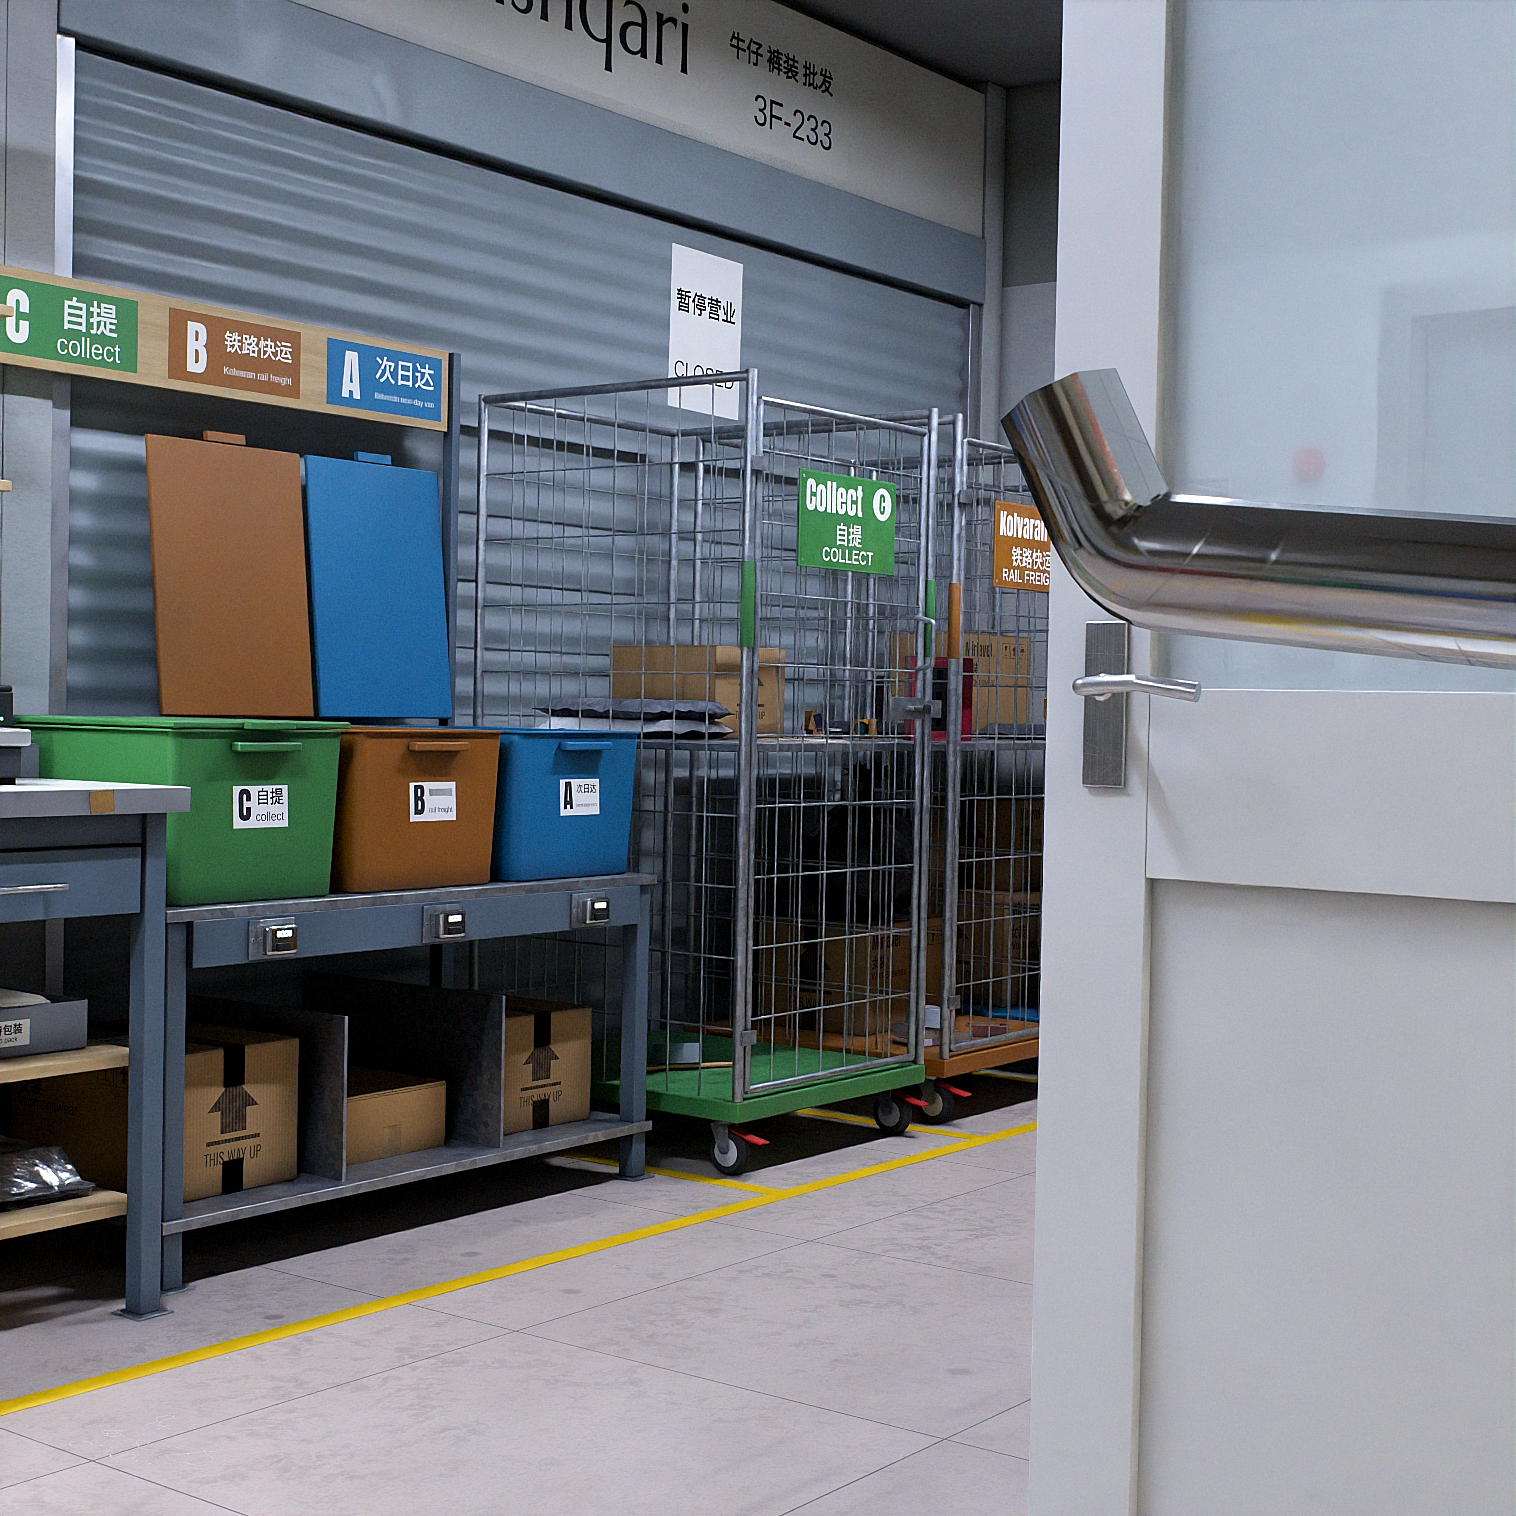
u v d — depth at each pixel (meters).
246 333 4.551
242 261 4.669
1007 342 7.013
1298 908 1.926
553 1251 4.055
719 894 6.020
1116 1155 2.018
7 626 4.196
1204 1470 1.983
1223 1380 1.971
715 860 5.864
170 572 4.416
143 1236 3.568
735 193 5.910
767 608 5.632
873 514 5.000
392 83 4.921
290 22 4.686
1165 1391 2.006
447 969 5.027
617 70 5.544
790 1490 2.842
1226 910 1.966
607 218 5.583
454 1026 4.456
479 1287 3.796
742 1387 3.268
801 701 6.294
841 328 6.393
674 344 5.795
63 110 4.276
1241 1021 1.959
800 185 6.140
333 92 4.786
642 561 5.739
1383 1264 1.882
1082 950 2.037
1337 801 1.889
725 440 5.825
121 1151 3.874
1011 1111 5.570
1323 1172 1.914
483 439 5.117
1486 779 1.813
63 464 4.301
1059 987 2.052
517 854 4.405
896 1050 5.441
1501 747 1.805
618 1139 5.110
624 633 5.673
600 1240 4.142
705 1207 4.435
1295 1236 1.930
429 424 4.971
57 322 4.192
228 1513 2.722
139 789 3.496
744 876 4.670
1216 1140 1.974
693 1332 3.549
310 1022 4.102
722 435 5.700
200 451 4.498
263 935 3.821
